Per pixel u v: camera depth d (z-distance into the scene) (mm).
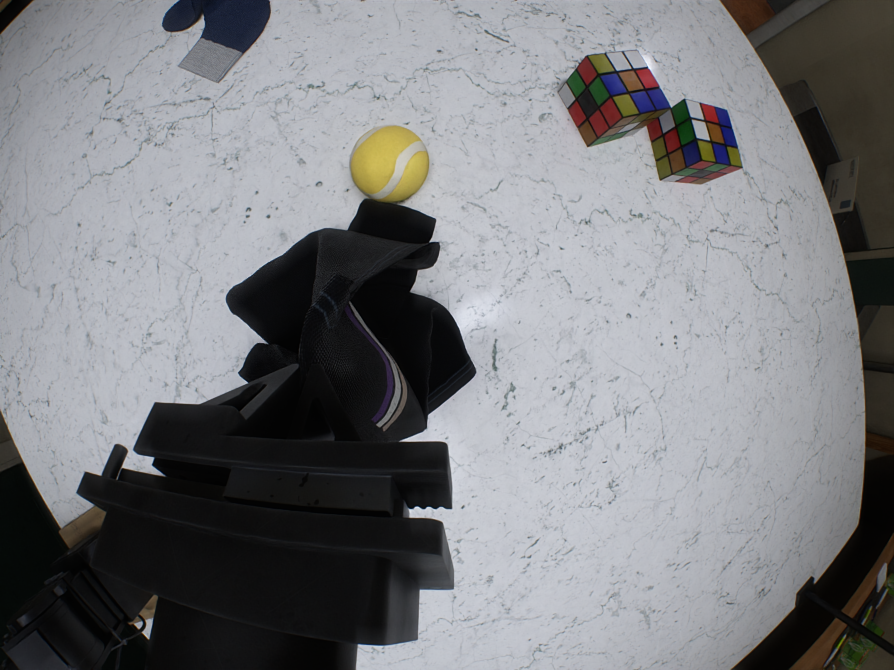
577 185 347
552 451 362
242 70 298
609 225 353
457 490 353
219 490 80
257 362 290
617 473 374
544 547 370
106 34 263
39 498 784
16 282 275
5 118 244
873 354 813
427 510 351
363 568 64
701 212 367
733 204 373
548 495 365
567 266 351
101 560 60
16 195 265
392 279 322
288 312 295
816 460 433
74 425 299
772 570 442
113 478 80
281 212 316
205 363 317
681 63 354
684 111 287
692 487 391
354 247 259
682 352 374
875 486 870
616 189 352
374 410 202
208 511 68
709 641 436
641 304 363
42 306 285
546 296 350
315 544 64
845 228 613
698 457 388
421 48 318
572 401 361
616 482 375
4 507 616
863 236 631
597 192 350
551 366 355
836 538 480
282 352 207
